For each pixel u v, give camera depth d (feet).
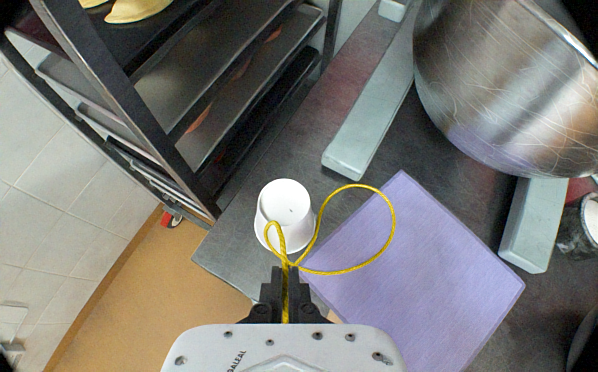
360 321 1.075
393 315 1.082
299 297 0.549
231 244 1.198
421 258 1.165
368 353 0.371
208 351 0.370
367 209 1.249
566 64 0.467
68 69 1.502
